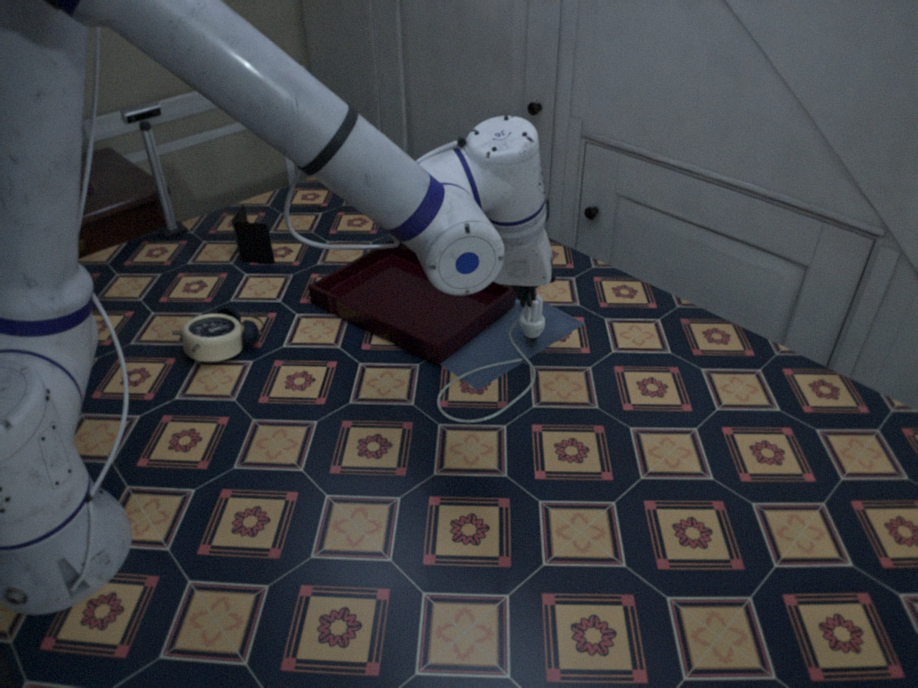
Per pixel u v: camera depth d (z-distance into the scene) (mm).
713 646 782
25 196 742
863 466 1009
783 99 1229
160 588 853
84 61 725
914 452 1029
